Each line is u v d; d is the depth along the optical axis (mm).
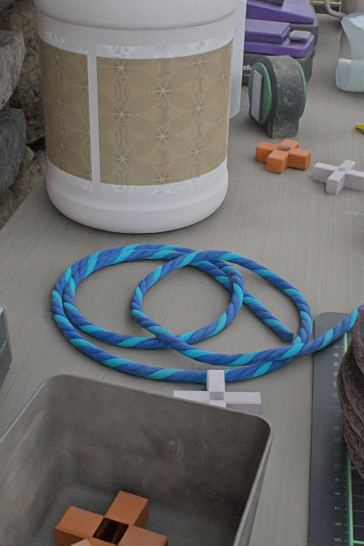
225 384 494
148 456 391
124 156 612
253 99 853
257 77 834
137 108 593
